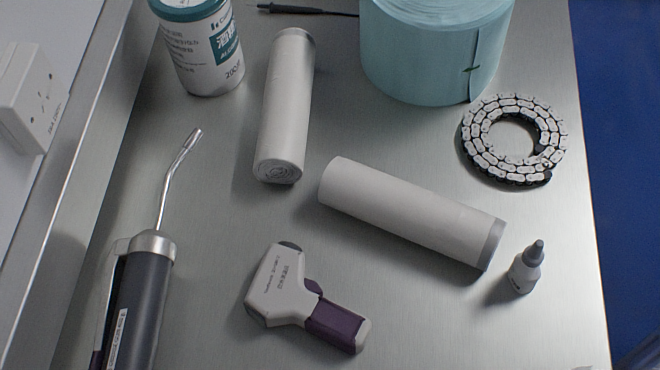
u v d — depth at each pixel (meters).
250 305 0.764
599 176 1.856
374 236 0.841
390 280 0.809
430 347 0.763
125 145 0.934
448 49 0.845
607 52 2.092
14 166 0.710
